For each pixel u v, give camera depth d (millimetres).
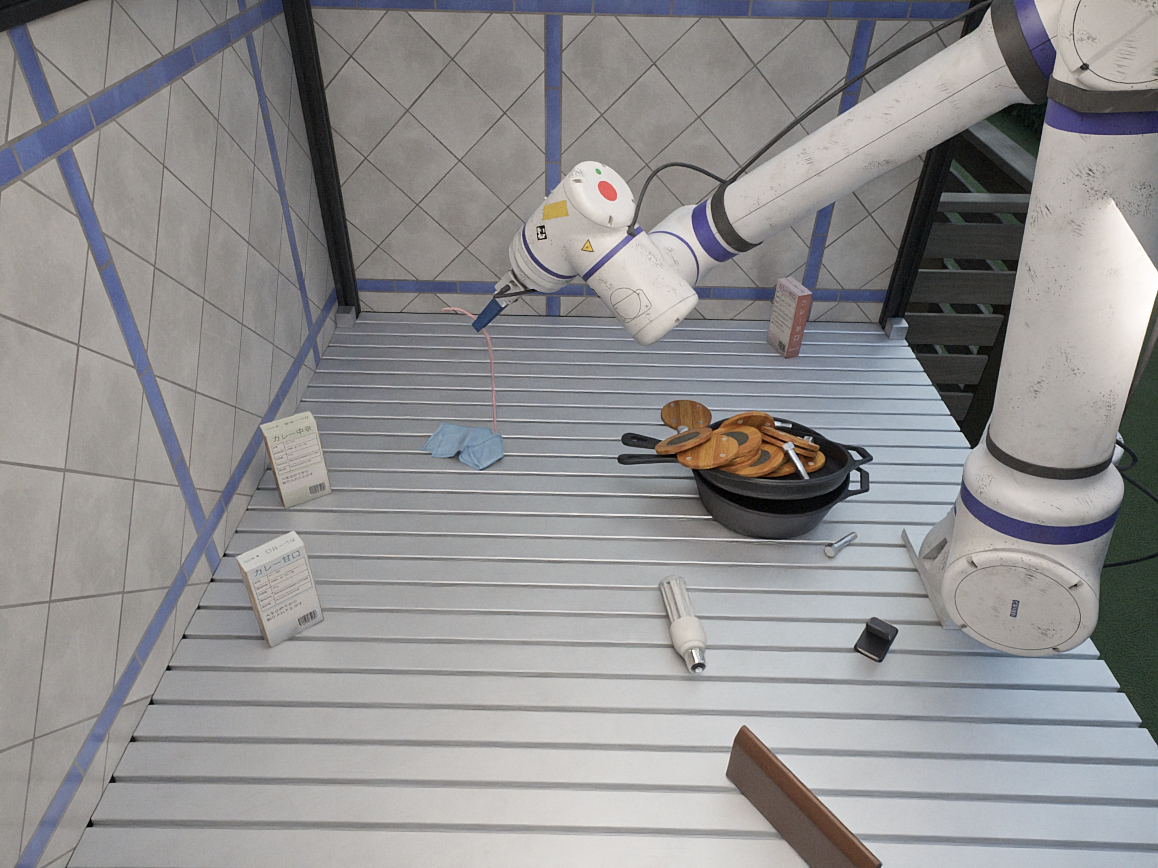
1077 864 917
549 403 1614
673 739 1028
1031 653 953
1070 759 1025
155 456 1059
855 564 1277
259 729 1031
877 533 1334
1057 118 707
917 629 1176
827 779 990
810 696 1083
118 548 979
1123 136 671
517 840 924
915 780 992
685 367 1739
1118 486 873
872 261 1808
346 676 1095
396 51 1557
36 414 827
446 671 1108
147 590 1048
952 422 1586
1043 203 744
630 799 965
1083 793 984
